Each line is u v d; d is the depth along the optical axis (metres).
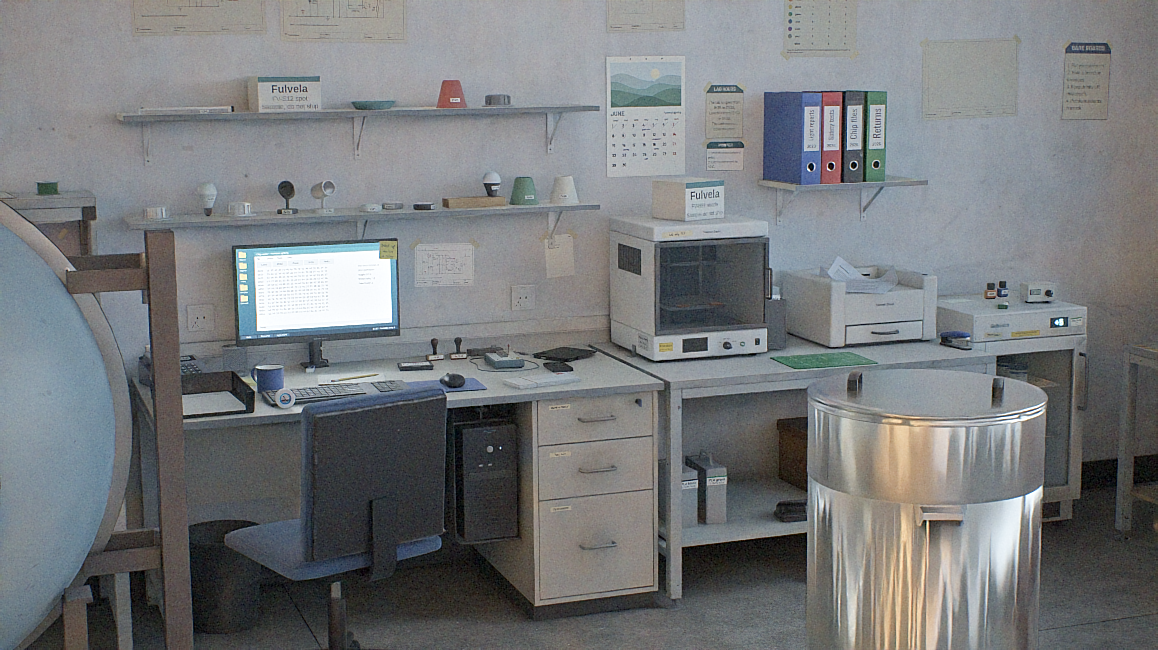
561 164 5.813
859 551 4.174
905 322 5.856
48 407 2.818
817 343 5.896
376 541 4.404
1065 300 6.622
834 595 4.256
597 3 5.771
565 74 5.770
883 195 6.271
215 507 5.574
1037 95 6.437
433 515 4.523
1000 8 6.323
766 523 5.600
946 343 5.826
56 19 5.178
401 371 5.455
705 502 5.587
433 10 5.578
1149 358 5.870
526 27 5.697
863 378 4.489
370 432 4.343
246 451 5.505
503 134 5.725
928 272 6.388
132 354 5.407
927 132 6.295
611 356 5.722
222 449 5.477
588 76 5.800
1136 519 6.347
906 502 4.088
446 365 5.551
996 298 6.302
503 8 5.659
